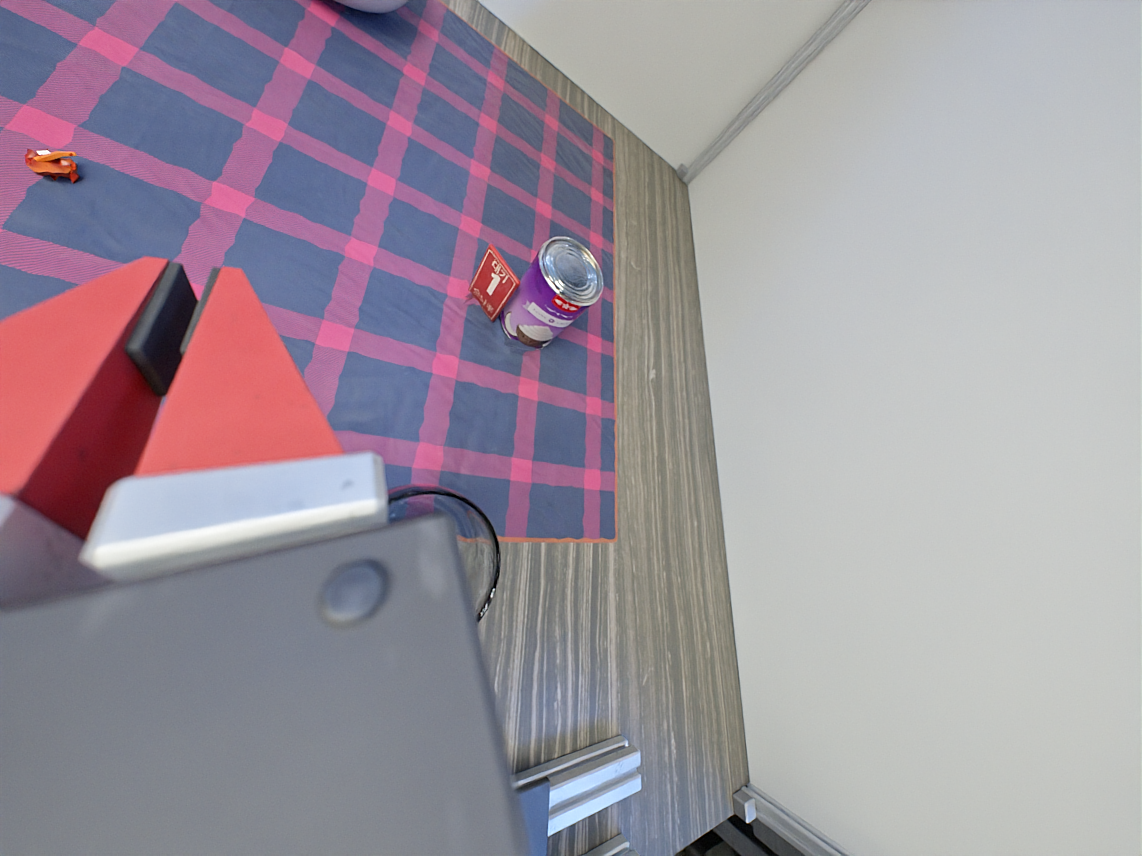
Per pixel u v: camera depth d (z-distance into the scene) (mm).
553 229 470
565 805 270
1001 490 293
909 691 316
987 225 333
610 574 379
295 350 269
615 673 352
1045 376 285
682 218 692
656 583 412
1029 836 250
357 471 51
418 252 349
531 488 352
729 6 500
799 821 360
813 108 520
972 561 299
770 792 393
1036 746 255
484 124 448
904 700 317
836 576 380
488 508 322
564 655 327
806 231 490
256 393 57
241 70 300
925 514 330
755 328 530
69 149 228
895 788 311
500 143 455
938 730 297
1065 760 244
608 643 356
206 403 53
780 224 529
